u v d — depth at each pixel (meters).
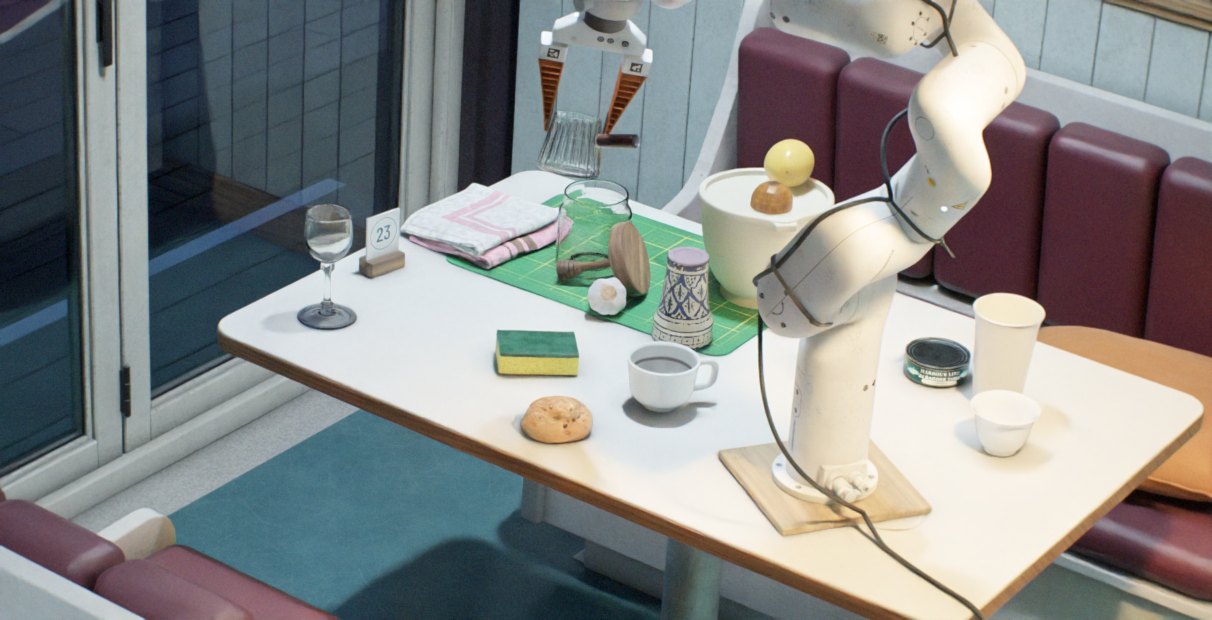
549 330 3.624
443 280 3.739
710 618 3.704
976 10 2.992
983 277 4.364
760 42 4.440
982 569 3.147
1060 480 3.341
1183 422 3.490
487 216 3.851
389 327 3.606
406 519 4.602
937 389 3.536
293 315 3.622
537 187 4.029
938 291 4.459
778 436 3.118
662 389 3.405
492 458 3.352
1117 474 3.361
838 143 4.422
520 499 4.682
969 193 2.968
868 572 3.129
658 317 3.590
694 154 4.828
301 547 4.503
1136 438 3.446
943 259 4.396
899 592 3.094
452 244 3.797
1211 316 4.128
